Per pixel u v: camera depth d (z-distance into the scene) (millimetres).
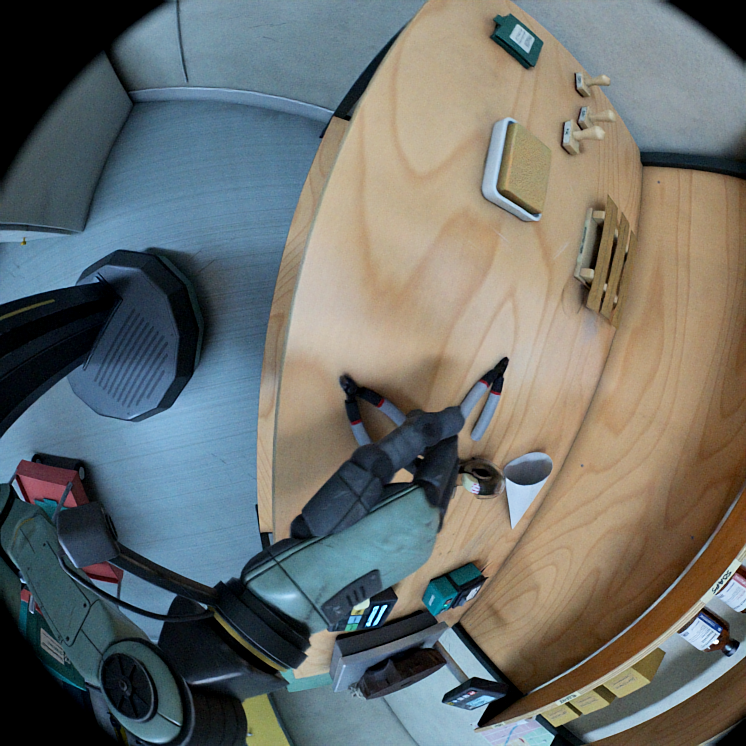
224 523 1170
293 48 304
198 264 761
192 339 696
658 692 233
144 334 563
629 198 438
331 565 119
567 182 328
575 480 641
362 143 191
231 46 216
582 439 639
